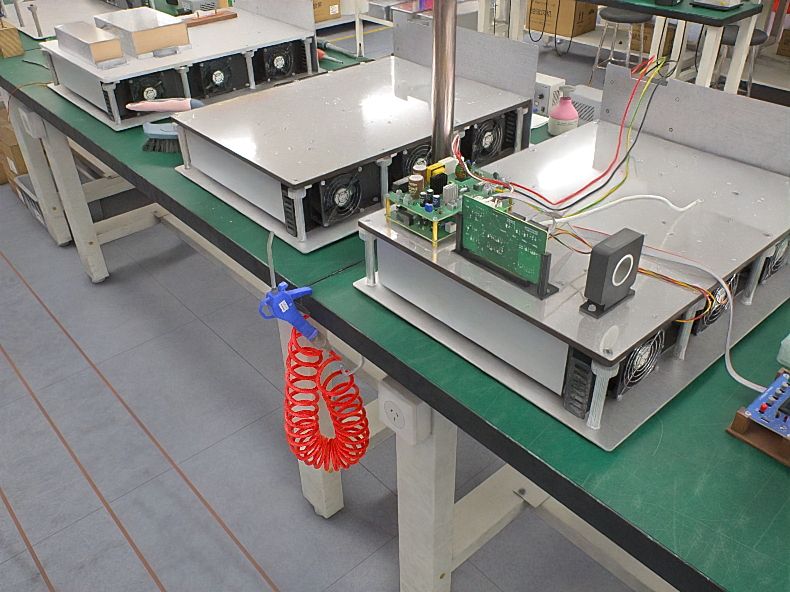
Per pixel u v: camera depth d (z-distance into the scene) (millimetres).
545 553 1633
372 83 1578
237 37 1929
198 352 2270
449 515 1298
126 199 3192
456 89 1534
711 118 1205
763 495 771
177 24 1802
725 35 3546
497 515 1481
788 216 1034
